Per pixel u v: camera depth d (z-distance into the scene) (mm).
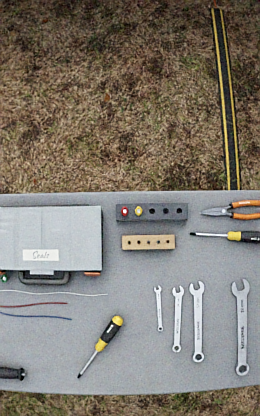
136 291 886
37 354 862
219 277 895
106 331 848
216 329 881
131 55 1754
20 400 1555
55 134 1695
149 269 893
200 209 911
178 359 870
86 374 860
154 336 875
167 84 1738
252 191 920
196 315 877
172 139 1714
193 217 909
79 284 884
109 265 891
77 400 1554
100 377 860
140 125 1703
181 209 880
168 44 1766
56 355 863
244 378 868
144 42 1763
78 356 865
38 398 1556
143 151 1703
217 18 1778
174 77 1746
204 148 1713
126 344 871
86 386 857
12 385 850
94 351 867
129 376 863
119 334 874
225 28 1780
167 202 911
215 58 1759
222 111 1726
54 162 1685
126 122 1717
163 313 882
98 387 857
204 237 904
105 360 866
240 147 1717
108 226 901
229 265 898
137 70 1746
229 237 888
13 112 1709
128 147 1703
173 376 865
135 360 868
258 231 909
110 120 1715
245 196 918
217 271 896
